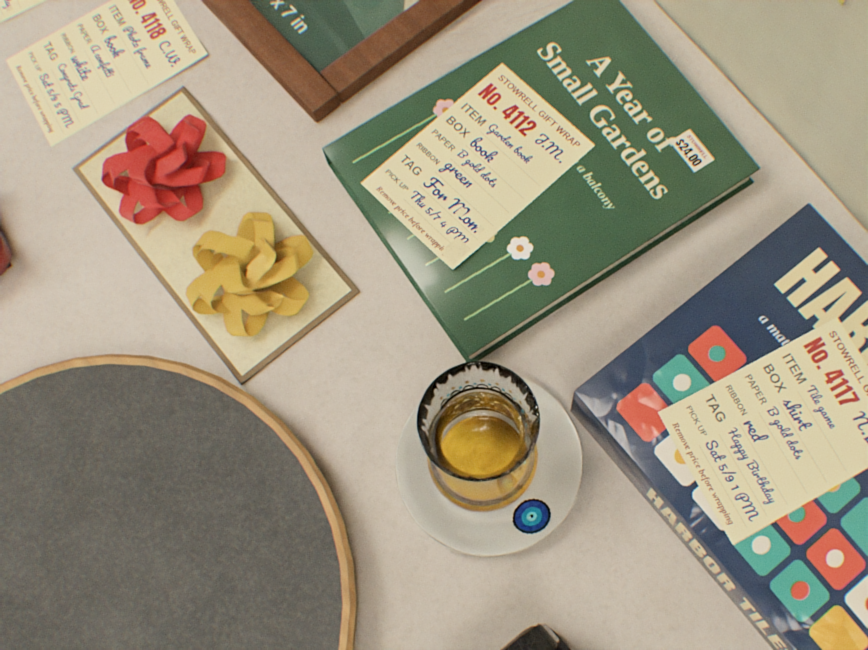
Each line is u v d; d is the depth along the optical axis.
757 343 0.636
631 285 0.694
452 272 0.675
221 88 0.737
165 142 0.693
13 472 0.639
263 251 0.669
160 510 0.632
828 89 0.645
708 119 0.700
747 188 0.711
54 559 0.625
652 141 0.696
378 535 0.656
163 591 0.620
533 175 0.691
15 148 0.729
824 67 0.634
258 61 0.739
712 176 0.689
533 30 0.719
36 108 0.737
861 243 0.700
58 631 0.614
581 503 0.659
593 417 0.632
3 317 0.697
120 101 0.736
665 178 0.689
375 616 0.644
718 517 0.610
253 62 0.742
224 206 0.710
